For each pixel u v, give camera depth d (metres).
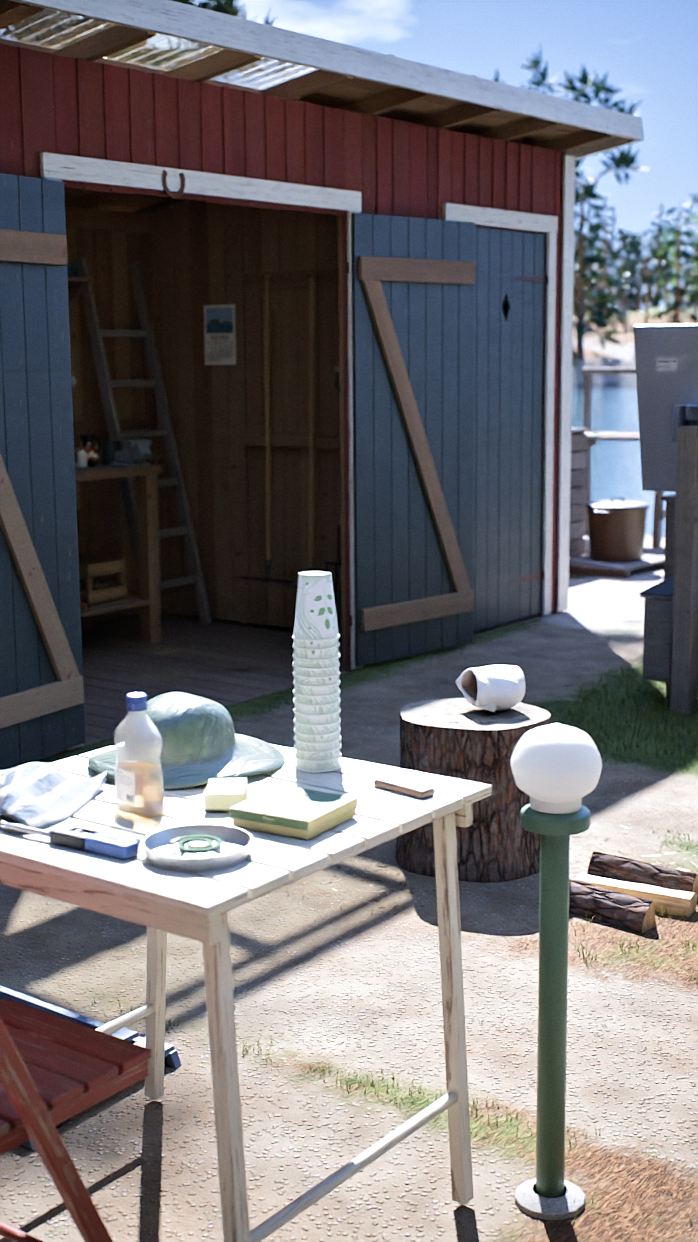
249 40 5.523
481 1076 3.082
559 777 2.429
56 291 5.306
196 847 2.177
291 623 7.922
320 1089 3.034
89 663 7.180
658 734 5.786
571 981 3.540
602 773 5.263
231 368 7.917
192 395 8.104
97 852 2.203
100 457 8.085
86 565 7.419
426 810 2.402
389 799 2.462
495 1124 2.891
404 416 6.955
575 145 7.978
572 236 8.149
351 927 3.882
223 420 8.000
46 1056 2.203
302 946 3.761
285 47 5.683
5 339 5.107
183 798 2.487
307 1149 2.807
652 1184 2.679
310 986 3.525
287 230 7.582
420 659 7.220
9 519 5.162
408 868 4.294
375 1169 2.736
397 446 6.968
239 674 6.908
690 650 6.040
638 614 8.381
